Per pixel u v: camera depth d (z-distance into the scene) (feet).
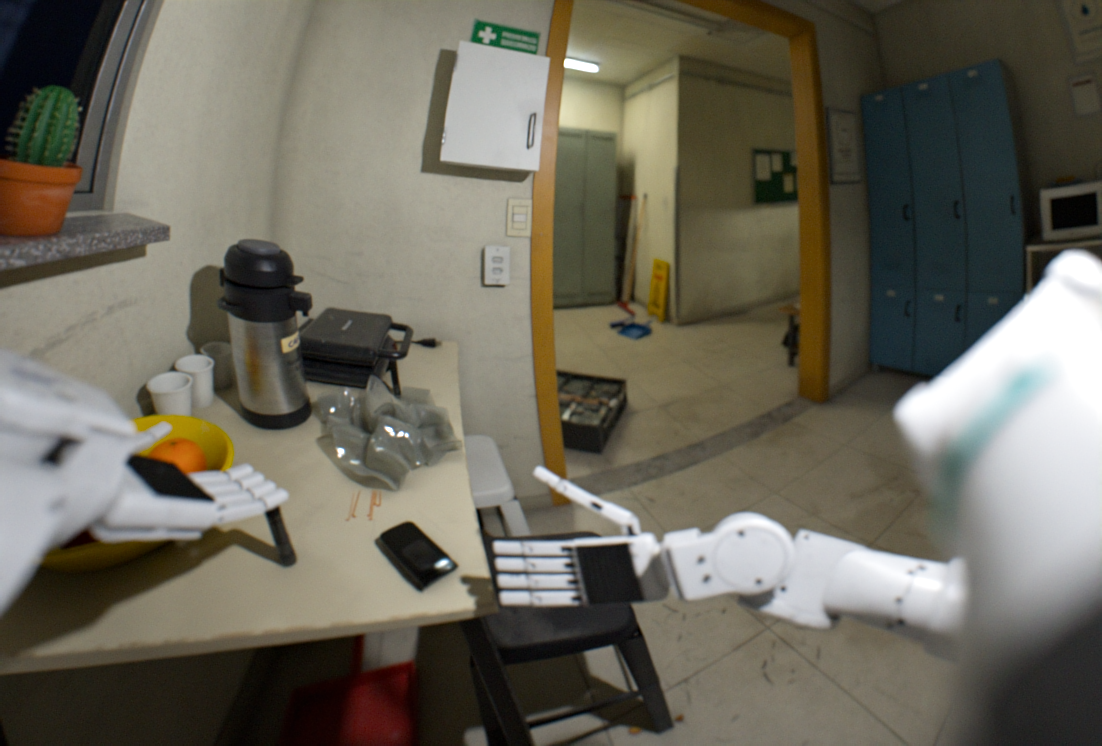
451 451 1.158
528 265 3.356
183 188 0.784
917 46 8.012
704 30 10.337
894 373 5.695
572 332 8.483
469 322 2.824
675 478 3.252
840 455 3.506
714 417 4.859
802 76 7.057
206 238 0.931
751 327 9.384
